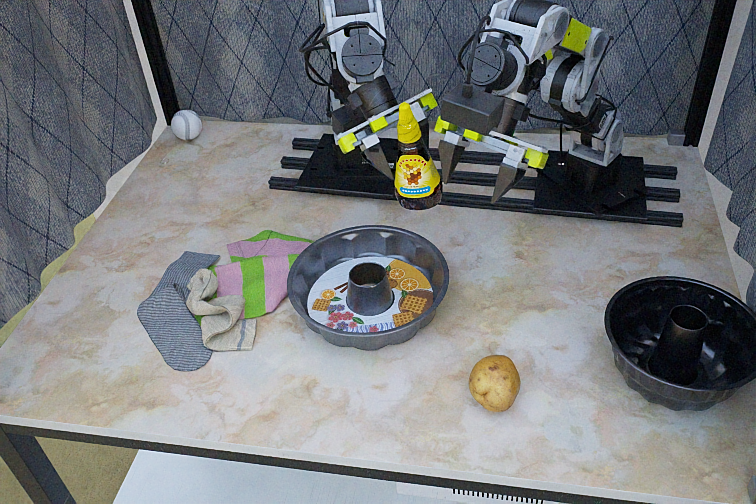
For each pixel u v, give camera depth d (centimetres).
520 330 116.2
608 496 95.3
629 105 154.1
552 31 95.3
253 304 124.2
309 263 127.0
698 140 151.3
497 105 88.6
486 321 118.2
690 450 97.7
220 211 145.8
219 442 103.8
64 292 130.2
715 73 141.3
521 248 131.3
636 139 156.1
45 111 131.1
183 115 163.2
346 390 109.2
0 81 118.2
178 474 162.6
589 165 133.9
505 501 149.8
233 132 169.2
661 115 153.6
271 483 159.3
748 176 126.0
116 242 140.3
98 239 141.4
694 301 109.9
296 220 142.0
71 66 140.7
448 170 104.4
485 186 146.5
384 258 131.3
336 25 102.4
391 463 99.4
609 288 122.1
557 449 99.1
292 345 116.9
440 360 112.5
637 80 150.1
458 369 110.9
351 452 100.8
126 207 149.0
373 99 105.8
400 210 142.3
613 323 107.7
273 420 105.8
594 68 111.0
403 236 128.8
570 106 113.4
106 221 145.7
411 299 122.8
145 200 150.4
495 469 97.4
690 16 139.8
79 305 127.3
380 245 131.2
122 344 119.5
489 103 88.9
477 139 100.9
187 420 106.8
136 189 153.7
